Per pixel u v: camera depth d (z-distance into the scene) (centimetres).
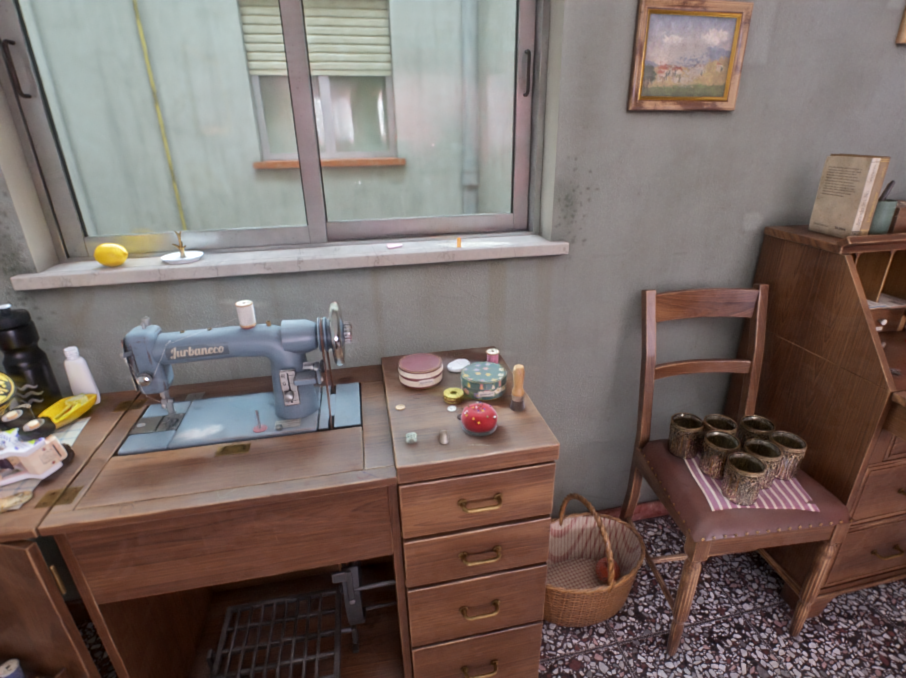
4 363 97.5
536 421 97.1
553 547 155.7
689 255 139.8
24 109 102.2
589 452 160.1
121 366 117.4
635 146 124.1
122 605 92.8
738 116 127.0
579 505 168.4
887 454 118.8
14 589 78.7
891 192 146.8
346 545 91.4
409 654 106.8
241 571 88.5
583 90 116.1
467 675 107.8
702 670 126.7
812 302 127.7
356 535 91.0
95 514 77.1
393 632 129.5
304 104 113.2
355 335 127.3
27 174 105.2
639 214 131.6
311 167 118.7
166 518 78.6
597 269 135.2
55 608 78.7
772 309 140.7
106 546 80.6
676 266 140.3
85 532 78.8
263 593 140.6
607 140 122.0
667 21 113.8
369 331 127.7
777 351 140.3
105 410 106.0
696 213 135.2
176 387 115.1
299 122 114.4
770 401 144.5
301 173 119.5
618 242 133.4
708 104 122.9
